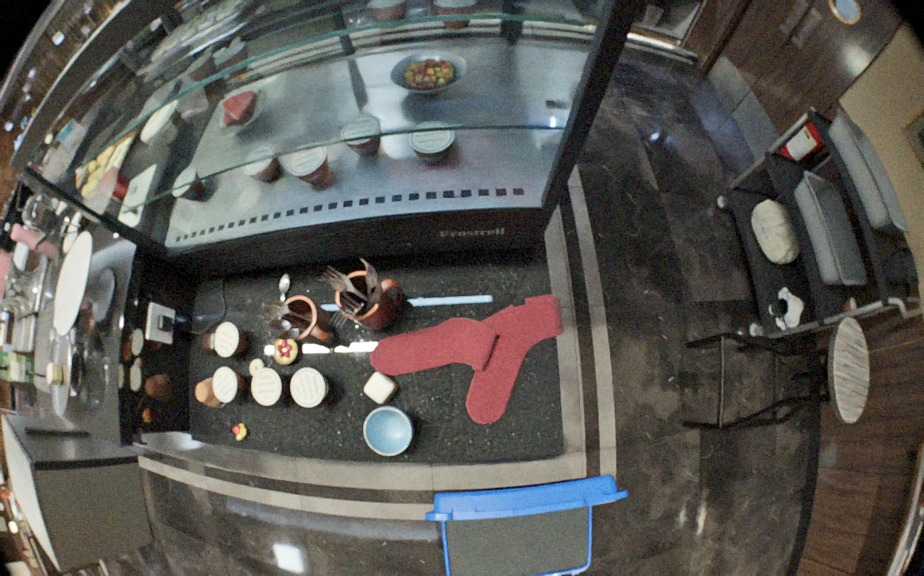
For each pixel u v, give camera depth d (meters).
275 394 0.574
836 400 0.493
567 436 1.241
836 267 0.752
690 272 1.386
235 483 1.177
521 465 1.218
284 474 1.198
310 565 1.104
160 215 0.528
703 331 1.325
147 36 0.959
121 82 1.215
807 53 0.700
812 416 1.182
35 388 0.369
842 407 0.484
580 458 1.221
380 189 0.534
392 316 0.643
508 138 0.557
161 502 1.116
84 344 0.409
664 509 1.158
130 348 0.442
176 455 1.187
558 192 0.471
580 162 1.505
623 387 1.279
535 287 0.679
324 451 0.608
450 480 1.207
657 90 1.668
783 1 0.599
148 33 0.957
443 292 0.677
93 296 0.391
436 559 1.130
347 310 0.530
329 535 1.143
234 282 0.686
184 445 1.202
